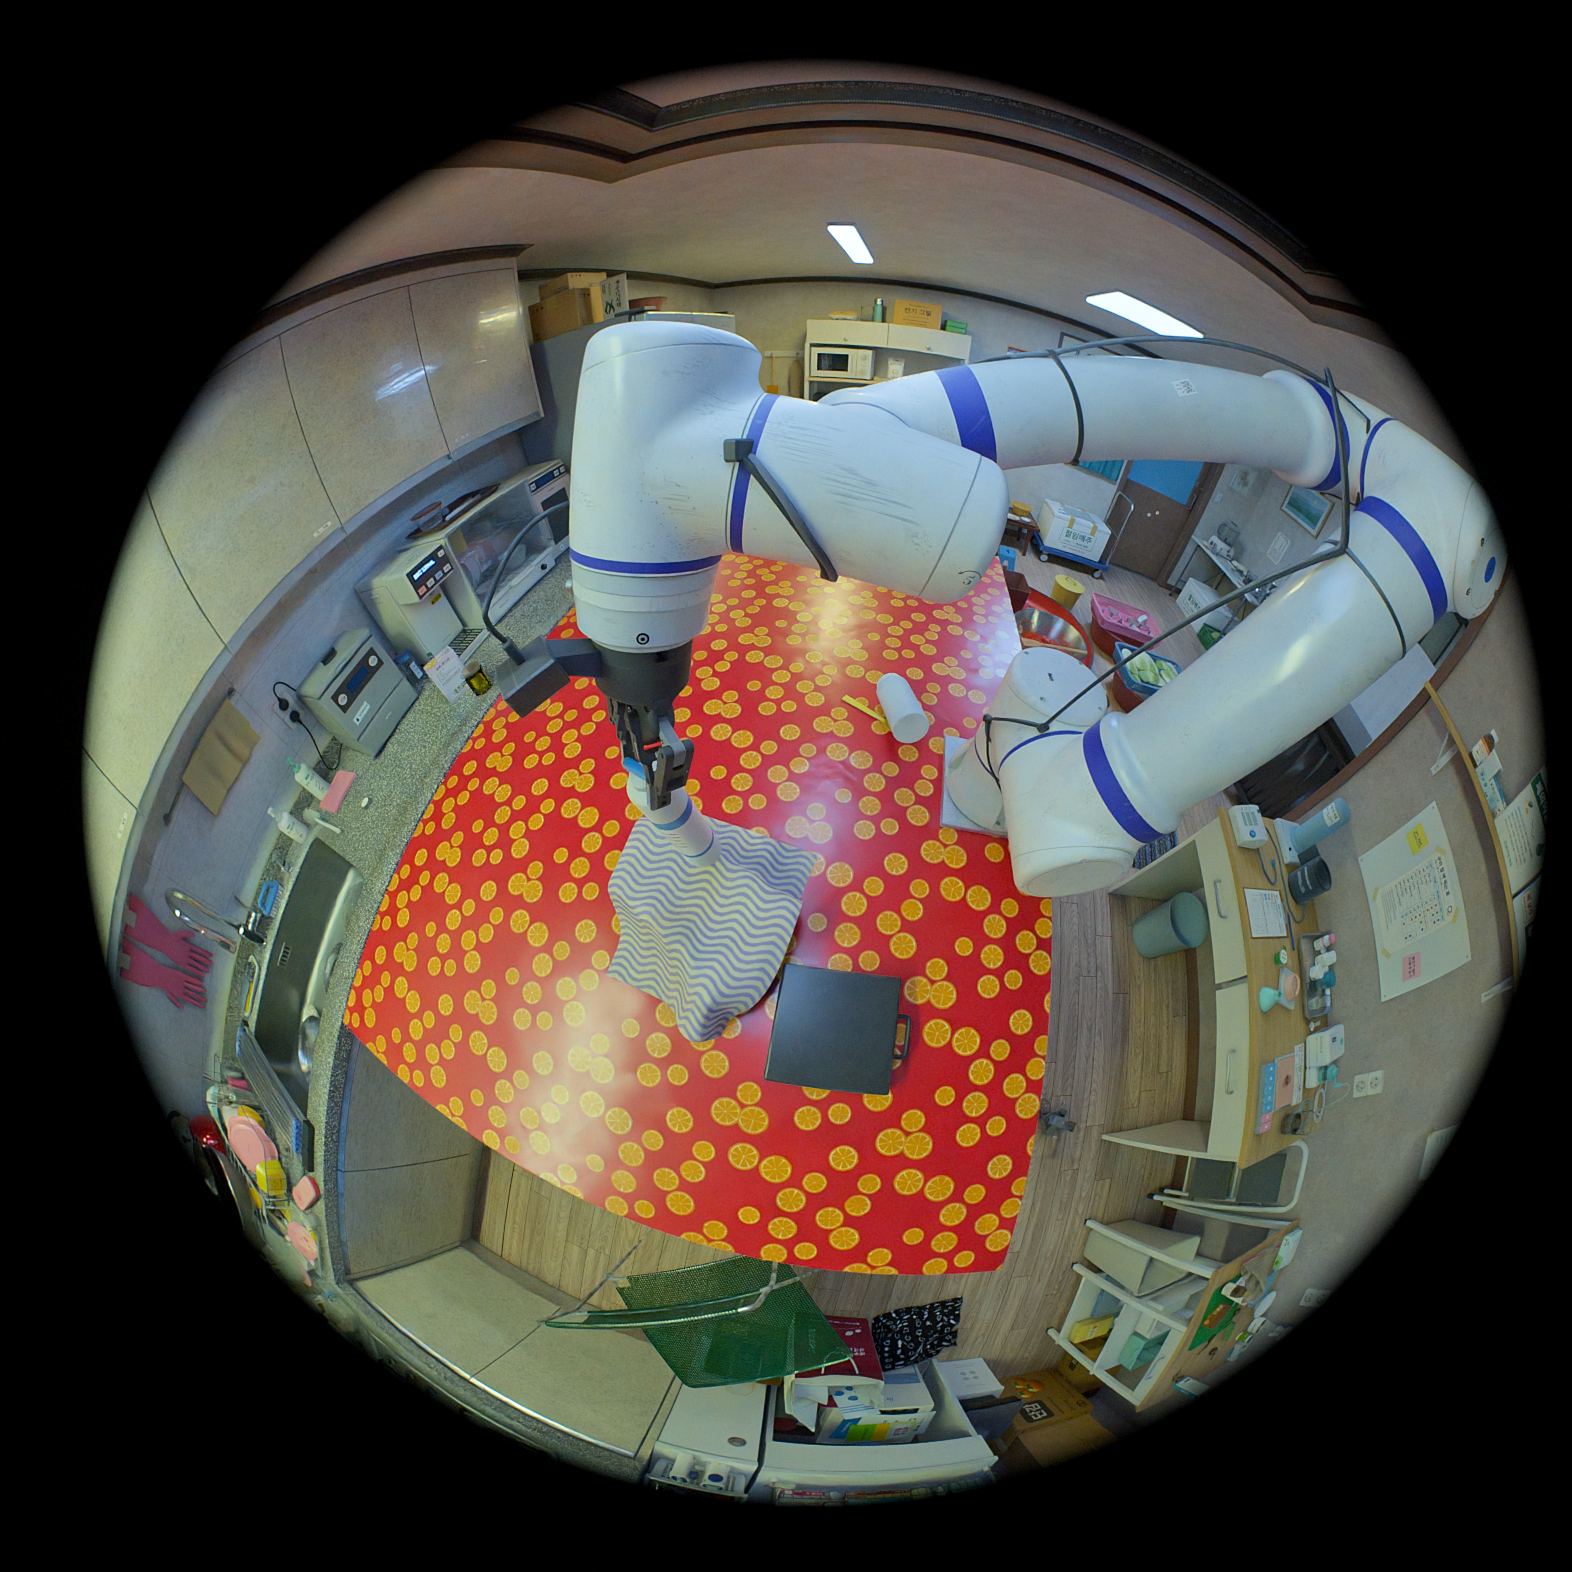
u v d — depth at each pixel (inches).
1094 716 19.23
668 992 21.75
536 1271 24.74
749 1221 14.94
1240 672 9.72
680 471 6.48
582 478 6.55
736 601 42.74
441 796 28.83
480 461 42.49
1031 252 25.00
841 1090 18.39
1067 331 64.95
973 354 82.39
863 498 6.87
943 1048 20.81
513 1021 20.17
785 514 7.00
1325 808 28.38
